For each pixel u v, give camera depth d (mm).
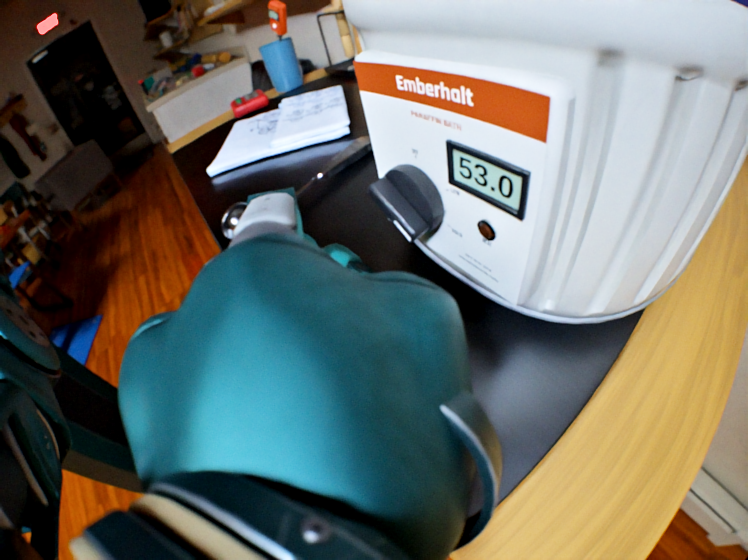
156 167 3236
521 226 110
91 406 537
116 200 2964
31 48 2147
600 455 119
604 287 130
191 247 1936
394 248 242
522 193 99
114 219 2633
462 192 127
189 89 1367
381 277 77
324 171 312
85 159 2496
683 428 109
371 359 53
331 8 508
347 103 473
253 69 1178
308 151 382
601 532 94
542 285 139
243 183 367
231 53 1569
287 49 546
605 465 115
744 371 337
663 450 107
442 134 116
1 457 60
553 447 131
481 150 105
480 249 140
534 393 151
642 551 79
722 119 56
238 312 51
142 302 1700
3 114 2310
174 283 1739
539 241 110
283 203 100
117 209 2776
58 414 116
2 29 1706
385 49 116
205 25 1625
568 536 99
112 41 2837
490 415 150
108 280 1959
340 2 514
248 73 1500
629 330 155
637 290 125
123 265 2029
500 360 168
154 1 1930
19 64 2142
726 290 144
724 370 115
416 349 63
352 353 51
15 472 64
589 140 84
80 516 868
